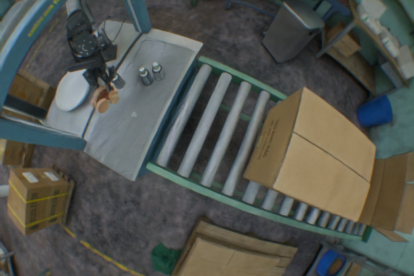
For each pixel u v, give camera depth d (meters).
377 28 0.707
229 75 0.714
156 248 1.233
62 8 1.572
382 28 0.716
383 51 0.778
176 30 1.511
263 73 1.480
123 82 0.668
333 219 0.655
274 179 0.397
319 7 1.312
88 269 1.143
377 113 1.134
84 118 0.660
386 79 1.199
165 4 1.567
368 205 0.437
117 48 0.712
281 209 0.658
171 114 0.881
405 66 0.669
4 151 0.873
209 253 1.059
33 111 0.583
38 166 1.262
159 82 0.693
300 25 0.943
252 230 1.288
